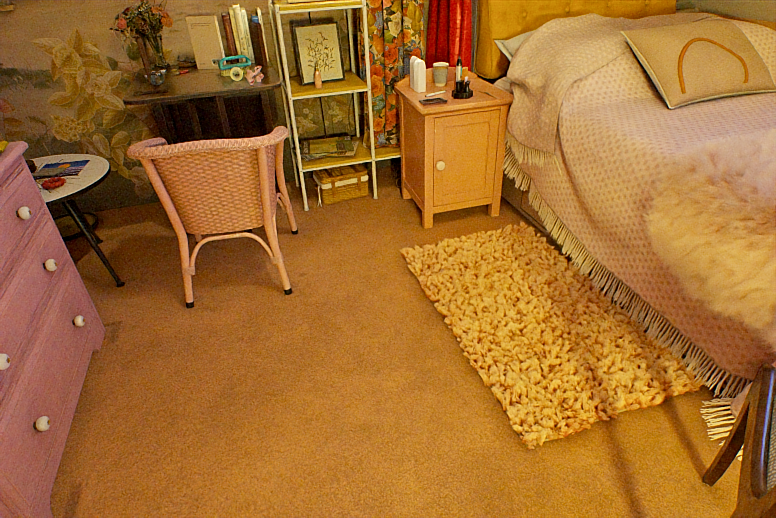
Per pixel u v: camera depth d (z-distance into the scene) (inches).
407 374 66.40
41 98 97.22
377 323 75.43
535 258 86.29
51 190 76.54
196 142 66.62
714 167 54.39
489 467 54.37
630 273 69.30
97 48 95.64
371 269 87.80
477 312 75.51
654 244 63.81
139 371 68.89
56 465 54.14
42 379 53.47
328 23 96.27
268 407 62.64
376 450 56.75
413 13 97.90
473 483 52.87
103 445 58.82
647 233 64.63
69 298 64.26
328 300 80.74
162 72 94.20
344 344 71.82
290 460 56.11
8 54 92.06
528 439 55.79
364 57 100.28
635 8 102.35
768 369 41.61
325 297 81.45
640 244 66.33
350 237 97.51
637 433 57.25
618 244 70.84
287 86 93.33
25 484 46.59
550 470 53.78
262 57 94.67
